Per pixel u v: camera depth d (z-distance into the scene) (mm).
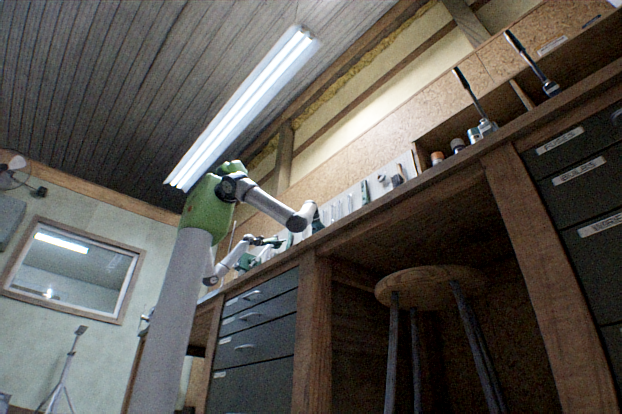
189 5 3734
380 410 1204
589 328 528
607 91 673
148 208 4034
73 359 2817
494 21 2375
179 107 4880
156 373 1111
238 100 2911
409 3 3193
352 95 3635
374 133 2695
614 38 1267
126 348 3152
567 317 563
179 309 1269
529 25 1888
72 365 2787
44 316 2835
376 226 1086
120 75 4582
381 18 3494
